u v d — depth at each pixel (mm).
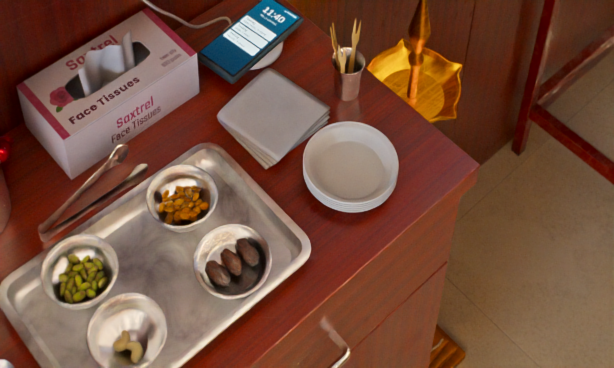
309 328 1060
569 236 2317
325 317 1121
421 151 1204
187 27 1344
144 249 1092
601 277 2241
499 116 2381
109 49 1168
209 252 1085
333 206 1121
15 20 1133
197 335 1021
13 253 1085
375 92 1270
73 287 1034
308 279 1073
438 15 1891
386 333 1294
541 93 2404
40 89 1167
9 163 1172
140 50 1263
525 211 2364
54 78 1180
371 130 1189
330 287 1067
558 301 2194
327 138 1186
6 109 1192
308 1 1547
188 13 1350
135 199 1122
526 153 2490
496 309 2175
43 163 1173
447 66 1614
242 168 1177
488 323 2150
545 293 2207
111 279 1049
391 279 1211
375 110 1249
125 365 991
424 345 1436
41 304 1041
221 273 1047
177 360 980
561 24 2380
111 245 1095
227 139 1208
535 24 2262
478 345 2113
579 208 2375
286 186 1160
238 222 1121
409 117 1242
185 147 1197
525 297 2199
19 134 1203
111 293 1052
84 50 1215
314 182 1132
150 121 1215
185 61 1209
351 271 1082
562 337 2132
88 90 1168
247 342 1018
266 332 1027
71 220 1105
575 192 2409
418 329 1381
